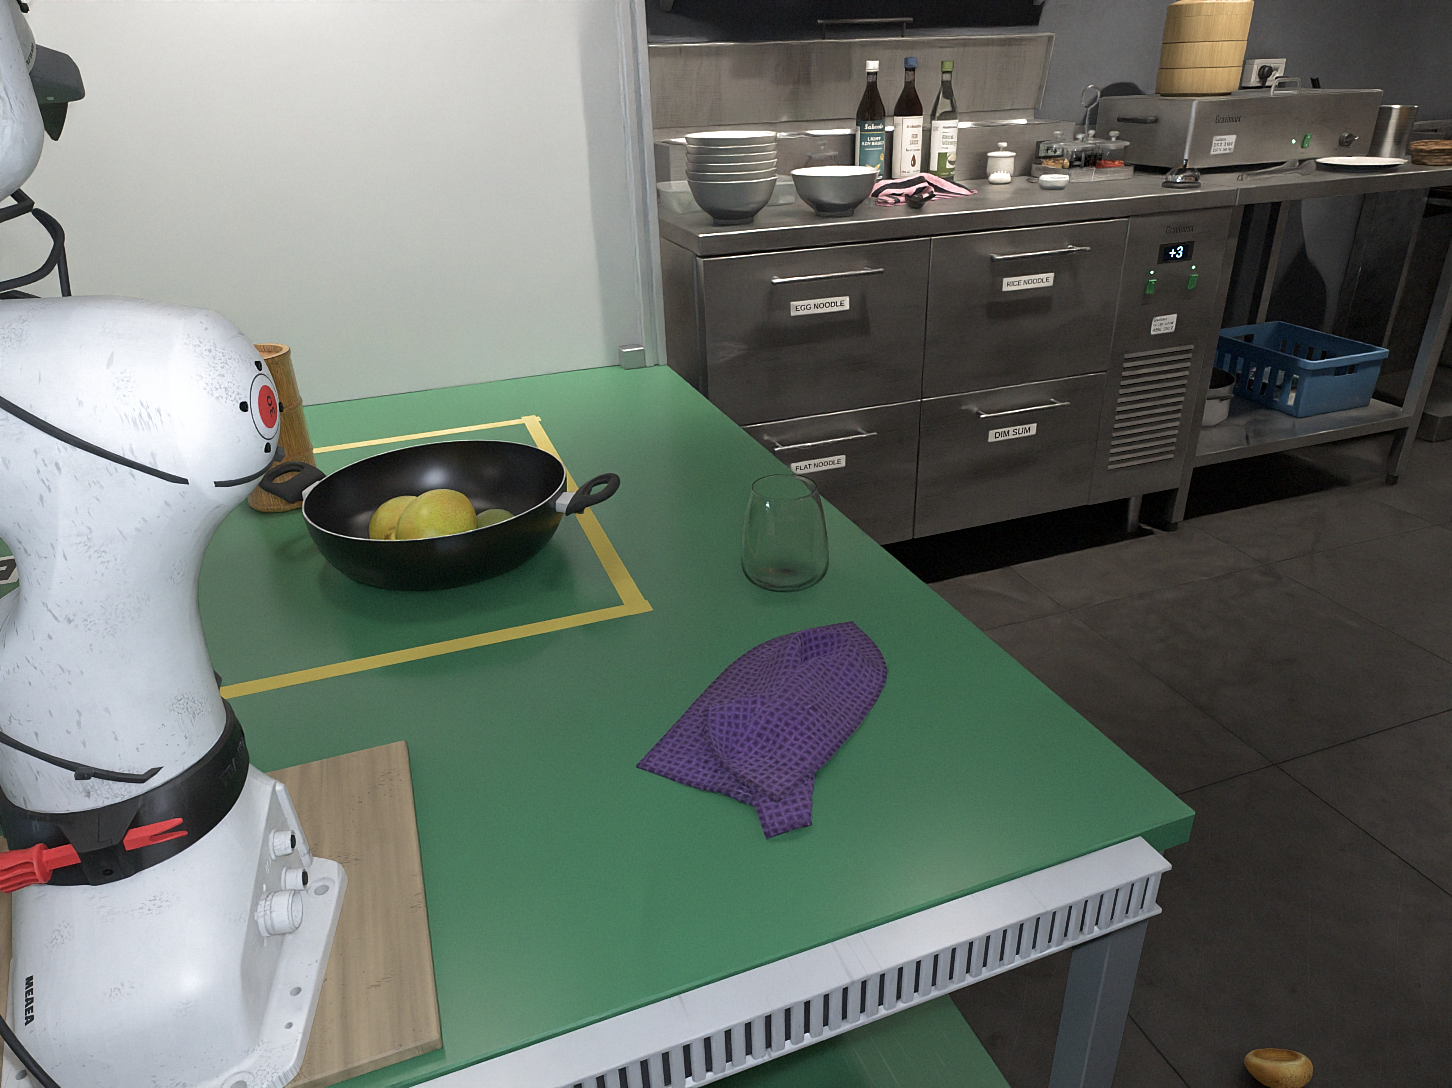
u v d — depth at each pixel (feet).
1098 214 6.892
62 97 2.954
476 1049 1.742
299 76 4.603
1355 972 4.480
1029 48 8.408
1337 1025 4.241
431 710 2.677
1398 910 4.793
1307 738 6.004
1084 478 7.873
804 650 2.787
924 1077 3.293
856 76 8.030
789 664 2.677
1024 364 7.209
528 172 5.138
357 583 3.364
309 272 4.959
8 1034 1.437
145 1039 1.558
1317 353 9.780
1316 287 10.942
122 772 1.618
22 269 4.524
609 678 2.790
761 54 7.672
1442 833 5.249
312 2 4.504
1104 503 9.228
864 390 6.836
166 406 1.356
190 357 1.385
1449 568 7.881
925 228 6.481
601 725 2.591
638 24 4.916
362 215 4.940
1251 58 9.439
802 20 7.878
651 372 5.585
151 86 4.417
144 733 1.623
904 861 2.118
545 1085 1.686
